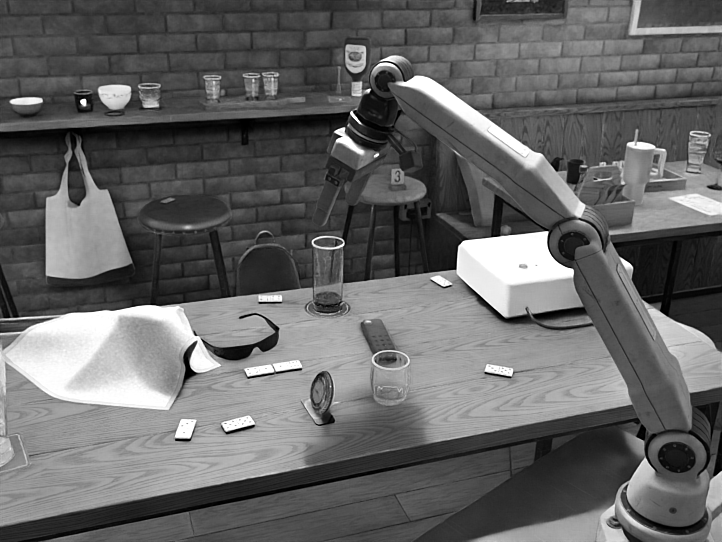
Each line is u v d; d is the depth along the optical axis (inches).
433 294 70.13
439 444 51.09
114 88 126.83
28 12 121.11
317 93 138.77
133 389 55.22
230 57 133.19
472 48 146.50
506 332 64.19
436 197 151.82
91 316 60.99
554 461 59.92
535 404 54.99
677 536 47.39
